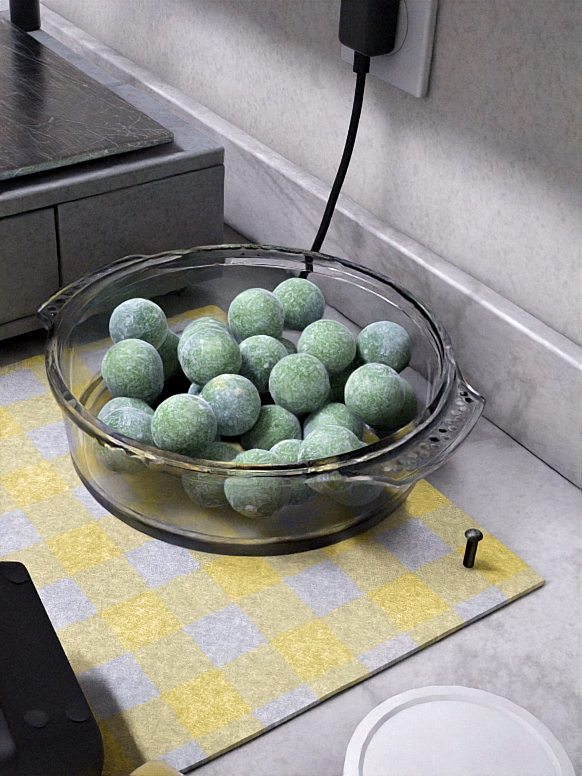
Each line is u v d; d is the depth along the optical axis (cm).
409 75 73.6
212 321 75.2
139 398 68.6
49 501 66.5
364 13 71.6
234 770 52.6
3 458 69.5
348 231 82.2
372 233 79.9
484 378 74.7
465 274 75.4
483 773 48.4
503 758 49.1
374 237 79.9
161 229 81.1
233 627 59.3
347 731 54.8
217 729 54.0
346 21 73.3
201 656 57.6
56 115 80.3
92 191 76.2
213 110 96.5
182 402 63.0
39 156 74.6
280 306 73.5
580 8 61.8
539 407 71.1
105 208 77.5
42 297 78.1
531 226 70.0
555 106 65.4
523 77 66.8
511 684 57.7
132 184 77.8
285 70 86.2
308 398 67.4
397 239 78.8
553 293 70.1
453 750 49.3
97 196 76.7
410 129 76.5
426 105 74.5
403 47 73.2
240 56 90.7
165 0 97.6
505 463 72.2
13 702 45.2
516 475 71.3
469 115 71.5
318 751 53.8
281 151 90.0
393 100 77.0
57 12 115.9
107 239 78.8
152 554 63.4
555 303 70.3
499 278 73.7
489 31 67.9
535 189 68.7
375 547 64.8
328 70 81.9
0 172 72.6
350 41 73.6
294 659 57.7
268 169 88.4
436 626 60.1
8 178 73.2
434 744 49.5
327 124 84.0
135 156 78.6
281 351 70.7
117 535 64.5
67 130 78.2
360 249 81.7
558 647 59.8
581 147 64.8
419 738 49.8
